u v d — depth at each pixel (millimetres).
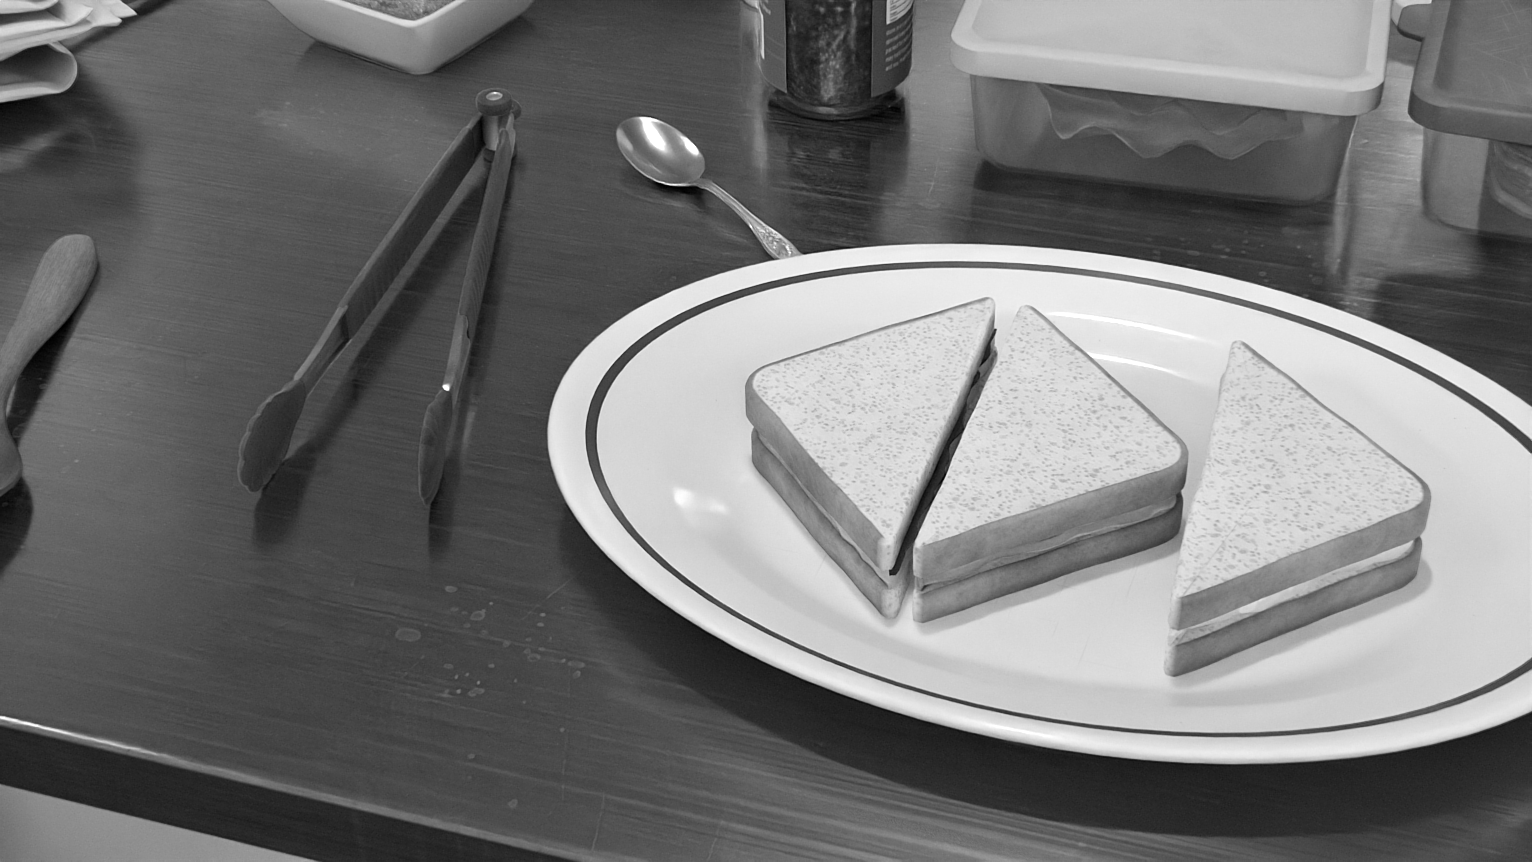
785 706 738
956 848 688
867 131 1032
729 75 1075
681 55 1092
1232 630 735
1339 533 740
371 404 872
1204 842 688
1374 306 914
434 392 878
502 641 764
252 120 1048
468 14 1059
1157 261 943
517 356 896
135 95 1069
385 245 917
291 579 791
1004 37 972
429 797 708
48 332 899
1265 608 741
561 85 1070
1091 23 981
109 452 851
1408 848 685
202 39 1112
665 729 730
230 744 728
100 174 1012
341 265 950
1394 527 745
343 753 724
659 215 977
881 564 745
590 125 1040
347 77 1080
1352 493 756
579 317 917
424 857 713
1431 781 707
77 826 855
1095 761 716
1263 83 925
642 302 925
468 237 966
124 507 824
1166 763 715
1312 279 930
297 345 904
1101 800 703
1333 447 775
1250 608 738
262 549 804
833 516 767
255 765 720
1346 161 1004
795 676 749
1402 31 957
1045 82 950
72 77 1054
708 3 1135
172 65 1092
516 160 1016
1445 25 959
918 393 805
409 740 728
